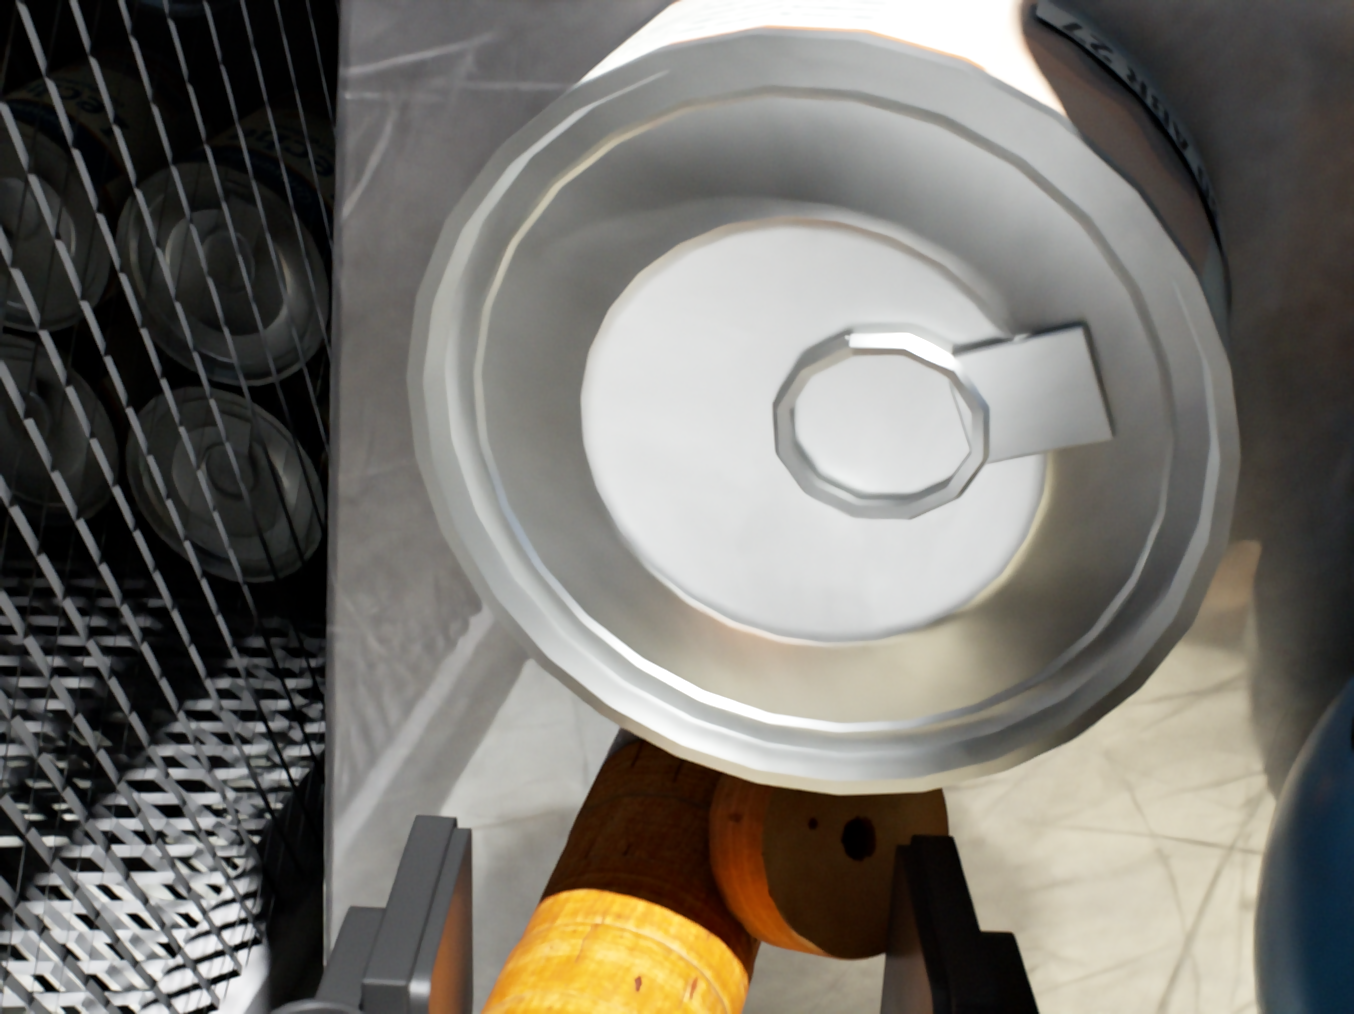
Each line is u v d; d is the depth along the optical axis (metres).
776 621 0.184
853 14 0.156
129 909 0.470
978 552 0.173
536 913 0.223
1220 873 0.232
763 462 0.174
